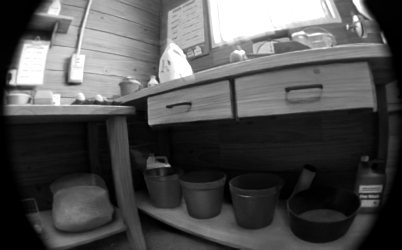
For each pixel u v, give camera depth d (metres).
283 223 0.707
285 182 0.999
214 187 0.854
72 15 0.902
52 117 0.565
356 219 0.507
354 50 0.317
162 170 1.227
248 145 1.153
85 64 1.057
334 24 0.754
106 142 1.192
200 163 1.387
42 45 0.717
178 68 0.778
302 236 0.532
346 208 0.589
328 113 0.841
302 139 0.942
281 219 0.749
